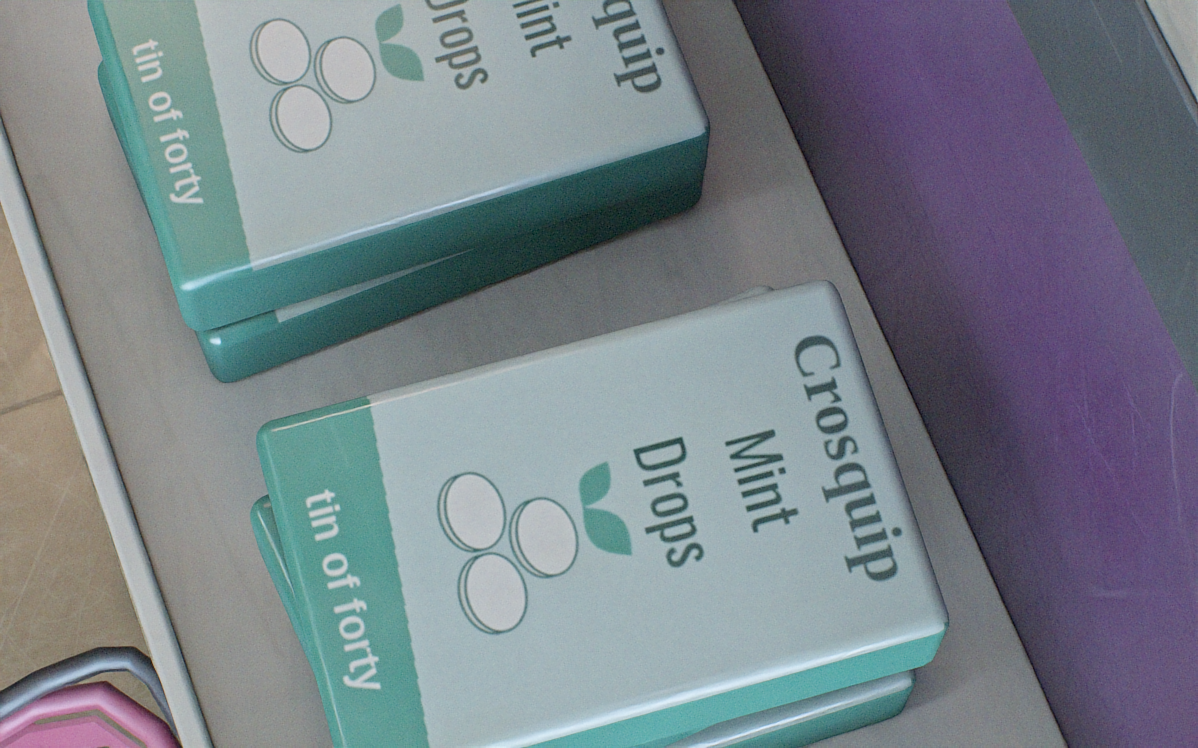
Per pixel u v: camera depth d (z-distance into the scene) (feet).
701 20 1.685
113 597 3.939
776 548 1.360
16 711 3.105
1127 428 1.260
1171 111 0.891
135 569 1.495
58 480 3.999
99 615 3.929
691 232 1.635
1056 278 1.286
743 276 1.626
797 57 1.596
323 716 1.529
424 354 1.605
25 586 3.942
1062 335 1.305
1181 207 0.910
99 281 1.618
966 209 1.383
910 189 1.466
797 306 1.406
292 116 1.512
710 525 1.364
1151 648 1.332
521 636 1.343
